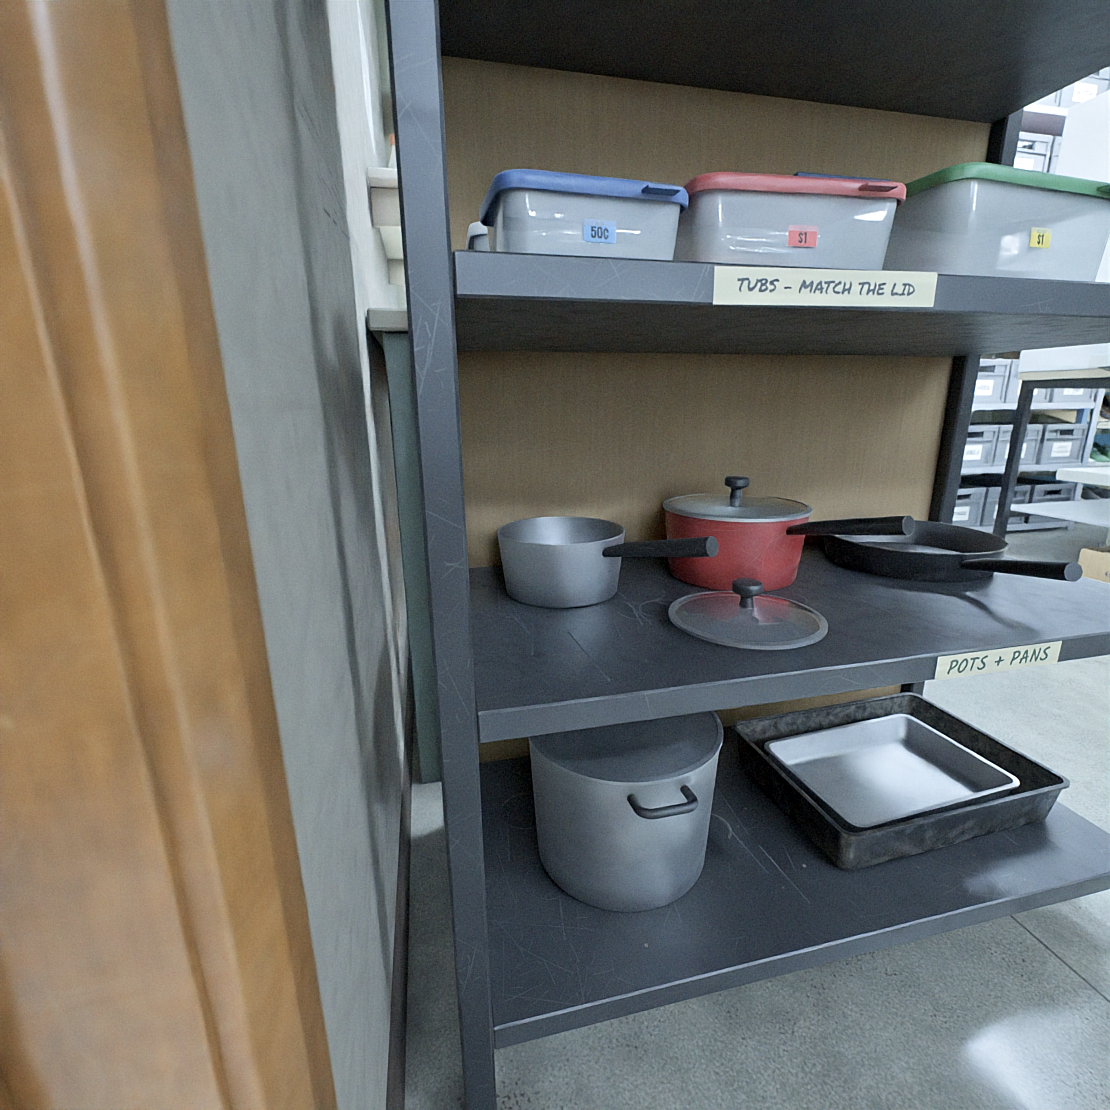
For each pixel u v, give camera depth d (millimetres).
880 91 811
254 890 183
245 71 290
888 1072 633
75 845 147
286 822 212
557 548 681
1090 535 3075
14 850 144
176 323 147
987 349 860
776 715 994
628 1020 689
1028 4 633
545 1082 627
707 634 606
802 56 726
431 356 397
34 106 114
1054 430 3024
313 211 469
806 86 796
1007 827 814
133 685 144
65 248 120
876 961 758
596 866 679
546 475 884
